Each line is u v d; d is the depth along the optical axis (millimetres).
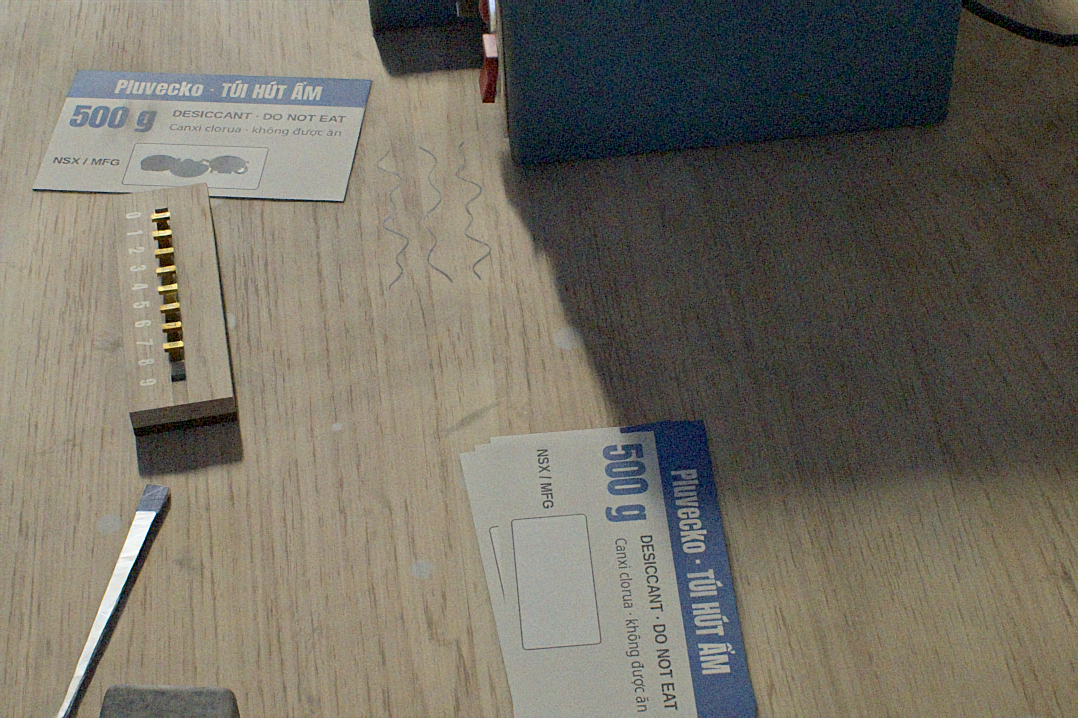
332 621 876
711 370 962
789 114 1050
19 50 1135
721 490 915
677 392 954
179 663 865
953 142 1059
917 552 889
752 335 976
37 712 852
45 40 1140
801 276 1000
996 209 1026
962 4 1054
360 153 1070
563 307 992
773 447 930
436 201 1044
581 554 891
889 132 1066
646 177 1050
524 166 1059
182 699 790
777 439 933
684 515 903
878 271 1000
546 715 838
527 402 953
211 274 992
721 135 1055
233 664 864
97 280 1016
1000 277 995
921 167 1048
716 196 1039
